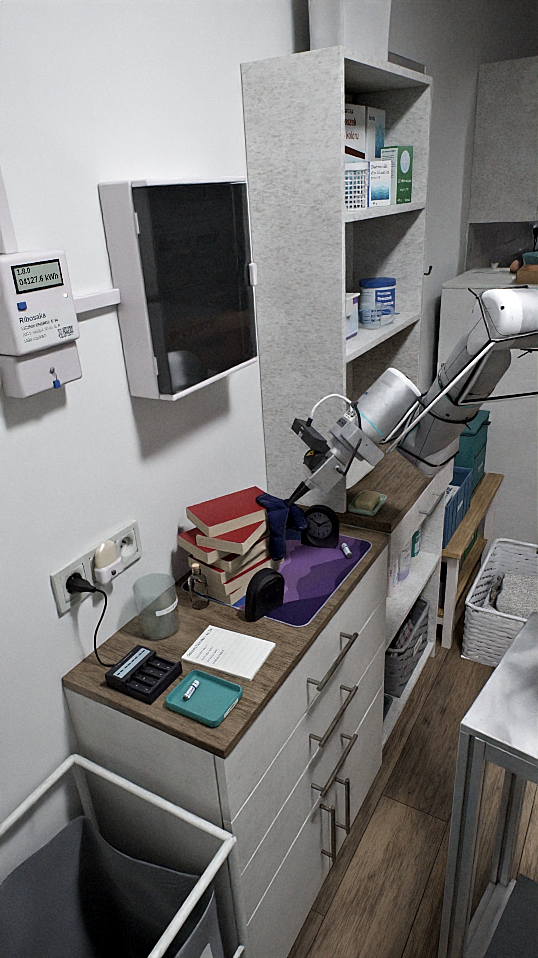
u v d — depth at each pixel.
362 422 1.307
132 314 1.120
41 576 1.088
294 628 1.260
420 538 2.174
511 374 2.684
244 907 1.182
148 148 1.137
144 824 1.232
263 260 1.475
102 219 1.072
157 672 1.147
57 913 1.202
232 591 1.340
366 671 1.609
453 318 2.714
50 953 1.184
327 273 1.409
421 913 1.573
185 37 1.172
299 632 1.248
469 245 3.136
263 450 1.690
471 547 2.821
